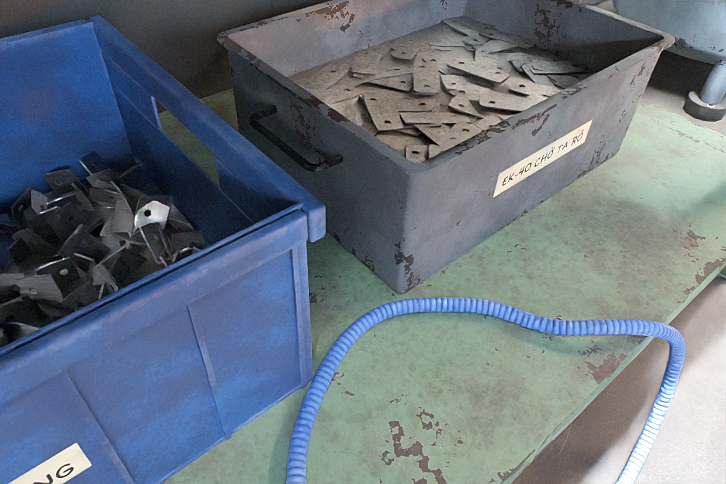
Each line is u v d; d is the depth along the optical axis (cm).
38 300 46.3
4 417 27.9
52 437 30.9
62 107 54.5
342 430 44.4
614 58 68.2
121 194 54.1
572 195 67.0
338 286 55.4
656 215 64.7
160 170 55.9
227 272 31.3
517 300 54.8
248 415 43.8
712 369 70.8
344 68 69.8
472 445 43.8
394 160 44.1
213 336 35.3
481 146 46.5
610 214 64.6
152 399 34.8
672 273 58.0
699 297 79.5
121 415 33.7
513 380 48.2
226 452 42.9
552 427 45.1
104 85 56.0
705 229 63.2
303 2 94.0
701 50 108.4
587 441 63.3
